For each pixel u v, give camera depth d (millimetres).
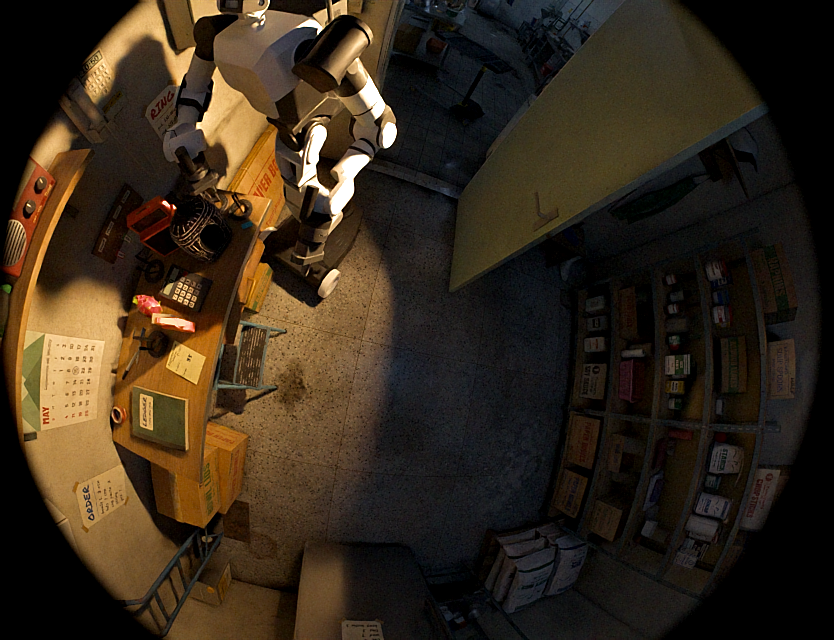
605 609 785
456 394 1698
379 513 1391
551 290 2146
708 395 786
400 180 1875
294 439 1343
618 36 386
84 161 165
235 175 1035
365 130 569
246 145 1033
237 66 294
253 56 278
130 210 465
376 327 1620
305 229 615
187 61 377
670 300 1323
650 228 1539
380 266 1700
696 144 276
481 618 1027
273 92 373
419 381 1639
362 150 589
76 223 266
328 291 1529
